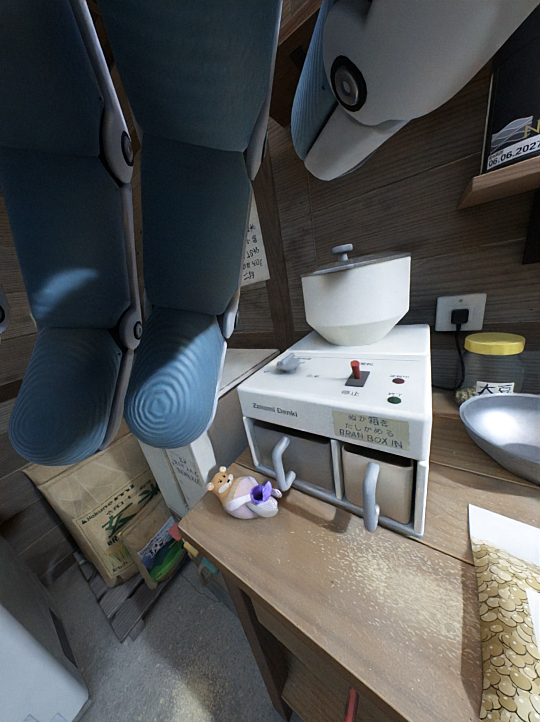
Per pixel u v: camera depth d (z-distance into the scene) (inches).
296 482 15.28
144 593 35.54
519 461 11.94
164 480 26.49
